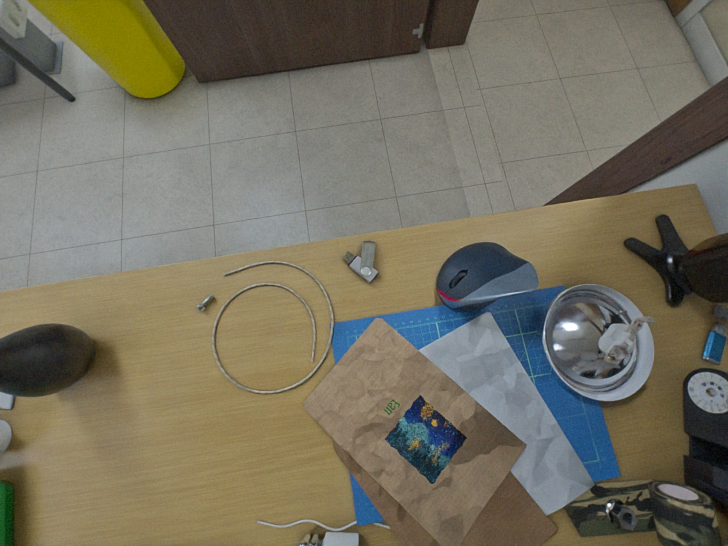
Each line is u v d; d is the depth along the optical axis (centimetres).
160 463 30.4
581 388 30.9
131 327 33.4
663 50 131.9
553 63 130.5
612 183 50.9
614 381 30.7
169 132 124.3
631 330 28.3
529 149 121.5
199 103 127.3
